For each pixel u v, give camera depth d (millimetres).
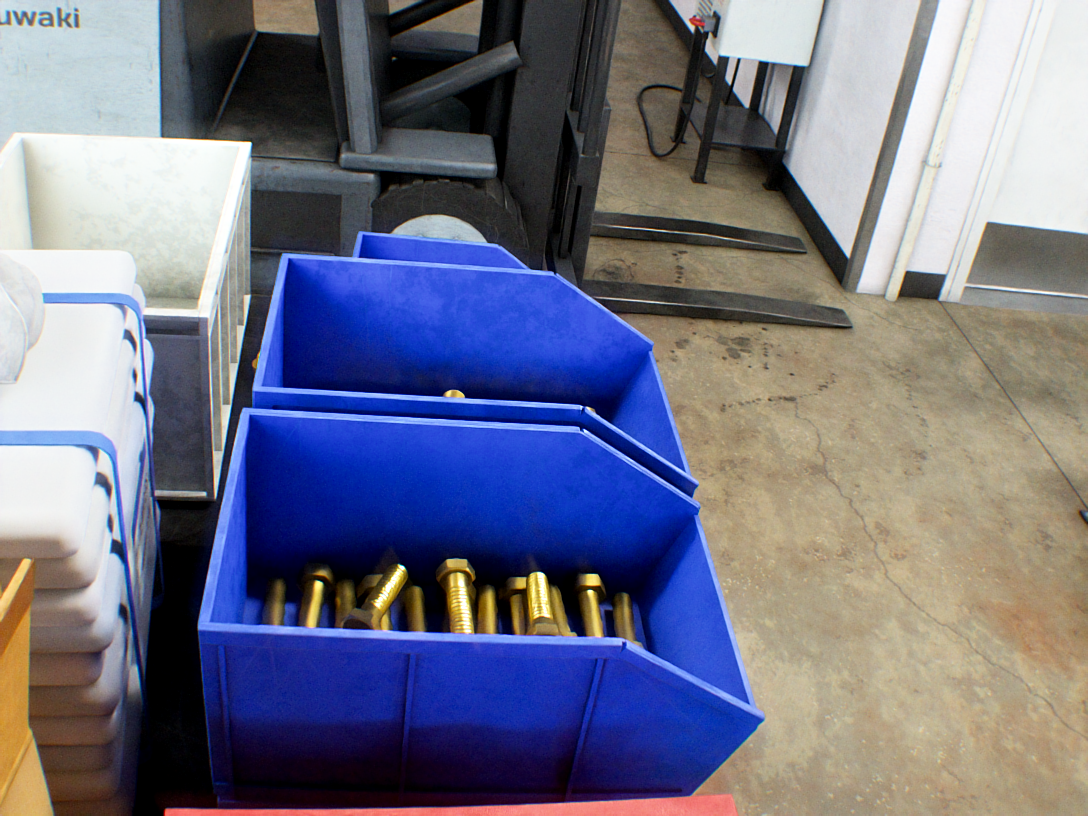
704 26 4173
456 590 768
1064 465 3094
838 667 2336
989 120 3509
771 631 2405
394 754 645
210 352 1078
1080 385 3498
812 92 4201
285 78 3369
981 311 3843
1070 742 2214
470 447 763
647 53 5863
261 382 765
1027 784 2110
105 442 676
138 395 860
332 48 2773
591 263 3740
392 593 763
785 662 2332
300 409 771
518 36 2936
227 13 3200
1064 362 3615
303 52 3595
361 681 608
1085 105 3613
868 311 3720
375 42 2922
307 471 763
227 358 1182
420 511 790
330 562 810
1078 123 3649
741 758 2103
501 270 942
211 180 1312
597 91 2869
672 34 6251
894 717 2231
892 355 3491
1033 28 3334
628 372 1008
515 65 2901
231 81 3284
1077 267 3969
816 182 4129
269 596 774
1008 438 3175
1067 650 2451
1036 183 3765
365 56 2728
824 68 4088
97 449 682
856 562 2632
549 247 3393
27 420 677
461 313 960
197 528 1069
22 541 606
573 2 2852
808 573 2579
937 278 3819
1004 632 2481
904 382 3362
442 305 954
